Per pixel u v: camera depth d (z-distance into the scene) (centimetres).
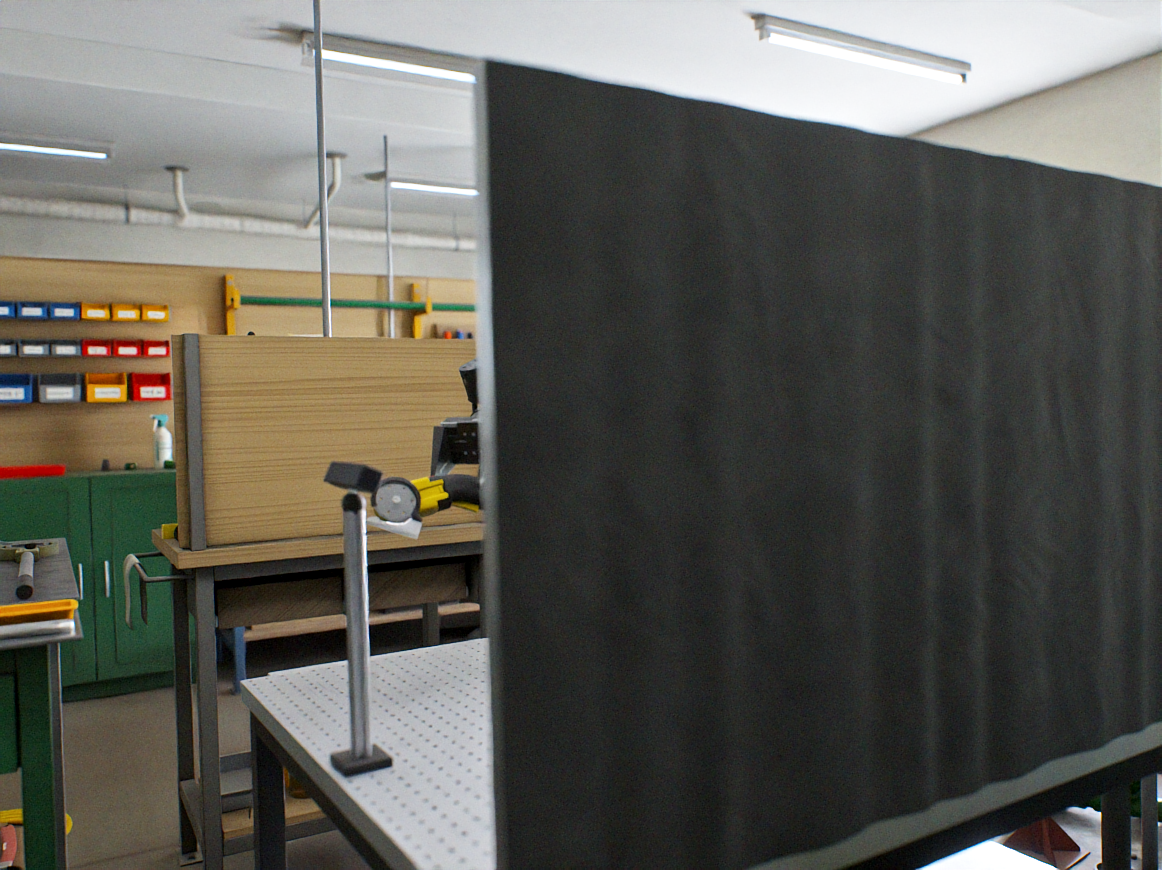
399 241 709.7
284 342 217.3
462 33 392.3
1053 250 110.0
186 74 407.9
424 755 118.0
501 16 376.5
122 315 415.2
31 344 400.3
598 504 77.5
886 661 96.1
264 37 391.4
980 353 103.1
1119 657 118.0
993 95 488.9
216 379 210.1
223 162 579.8
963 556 101.4
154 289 438.1
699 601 83.0
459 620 522.2
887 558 96.0
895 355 96.2
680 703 82.2
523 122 73.5
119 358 431.2
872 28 397.8
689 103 82.0
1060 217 110.7
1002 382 104.9
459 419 152.7
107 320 422.8
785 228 88.2
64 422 420.6
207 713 209.7
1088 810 261.6
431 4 363.9
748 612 86.2
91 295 425.4
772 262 87.5
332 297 478.7
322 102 223.8
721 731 83.9
